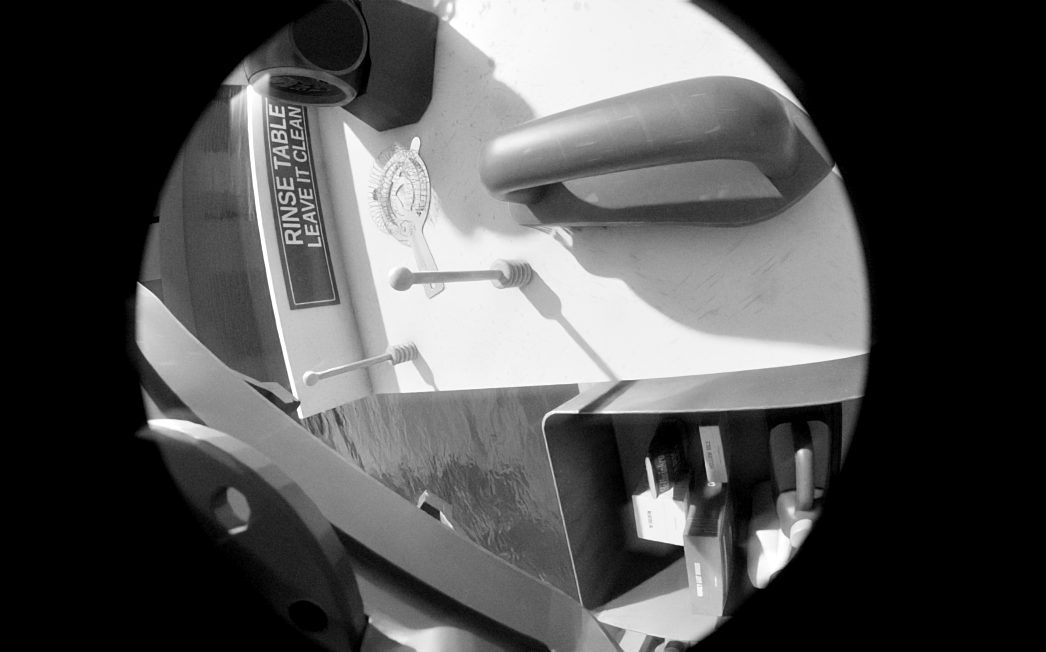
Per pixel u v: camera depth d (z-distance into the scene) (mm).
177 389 63
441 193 275
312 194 382
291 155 366
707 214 130
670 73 155
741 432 659
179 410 61
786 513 413
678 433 678
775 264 143
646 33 157
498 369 267
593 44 176
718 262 159
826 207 124
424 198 288
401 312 340
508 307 250
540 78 202
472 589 72
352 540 63
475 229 258
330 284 386
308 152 384
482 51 225
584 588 655
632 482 841
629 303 192
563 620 81
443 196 274
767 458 629
